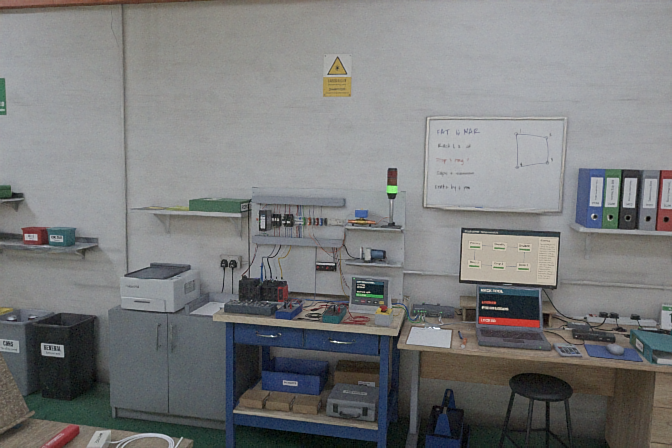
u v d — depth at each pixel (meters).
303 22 3.552
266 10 3.594
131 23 3.796
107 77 3.873
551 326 3.144
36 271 4.148
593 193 3.032
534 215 3.376
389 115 3.497
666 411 2.596
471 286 3.496
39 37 3.952
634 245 3.276
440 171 3.453
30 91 4.009
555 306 3.403
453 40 3.374
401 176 3.519
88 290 4.072
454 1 3.350
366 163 3.557
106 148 3.928
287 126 3.641
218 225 3.810
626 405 2.995
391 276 3.351
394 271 3.345
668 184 2.951
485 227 3.443
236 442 3.296
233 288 3.833
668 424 2.599
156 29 3.763
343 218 3.378
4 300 4.233
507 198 3.386
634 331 2.850
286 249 3.472
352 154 3.570
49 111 3.993
